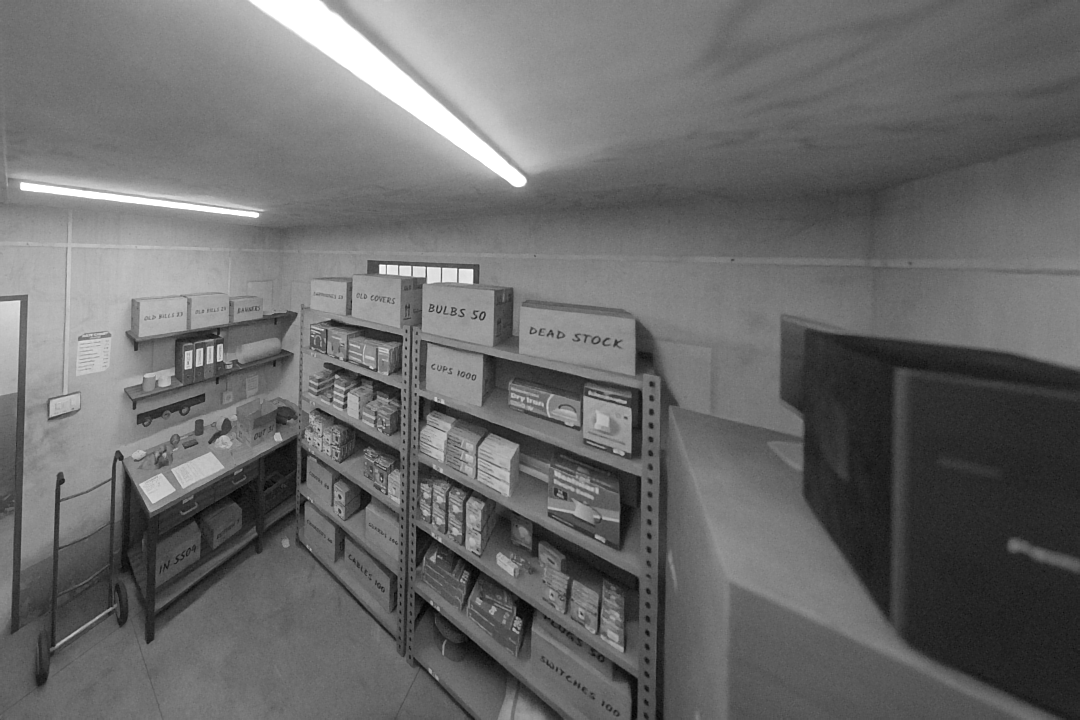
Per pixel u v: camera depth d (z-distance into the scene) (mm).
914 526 389
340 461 2171
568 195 1210
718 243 1256
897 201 941
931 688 370
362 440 2448
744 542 538
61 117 594
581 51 370
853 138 604
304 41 364
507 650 1444
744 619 464
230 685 1636
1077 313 567
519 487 1499
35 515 1899
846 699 407
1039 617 340
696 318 1292
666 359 1349
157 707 1551
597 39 349
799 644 432
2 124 602
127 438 2251
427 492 1713
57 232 1957
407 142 682
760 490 663
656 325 1372
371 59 353
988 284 705
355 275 2132
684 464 792
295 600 2043
